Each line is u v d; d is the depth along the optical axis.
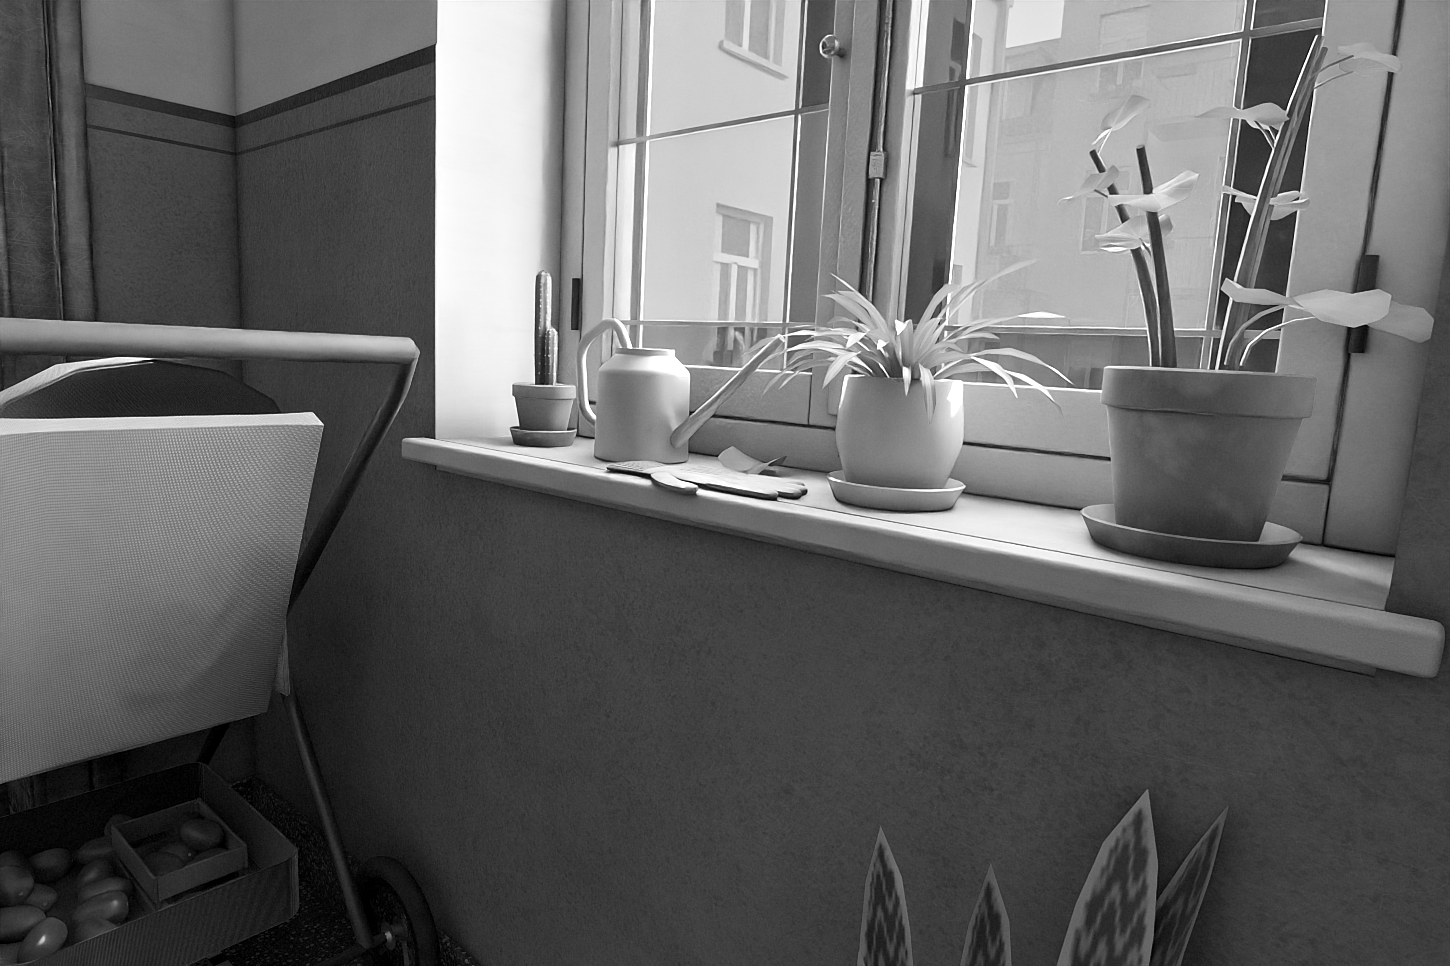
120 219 1.490
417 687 1.335
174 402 1.213
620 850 1.050
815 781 0.849
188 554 1.069
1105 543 0.697
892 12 0.960
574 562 1.063
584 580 1.053
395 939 1.317
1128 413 0.676
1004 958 0.621
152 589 1.060
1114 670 0.655
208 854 1.334
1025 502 0.918
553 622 1.100
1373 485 0.719
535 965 1.189
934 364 0.813
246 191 1.598
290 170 1.475
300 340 0.926
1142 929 0.615
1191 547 0.638
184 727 1.212
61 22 1.373
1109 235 0.665
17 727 1.035
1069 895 0.691
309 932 1.504
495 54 1.236
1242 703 0.600
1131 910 0.621
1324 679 0.568
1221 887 0.618
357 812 1.505
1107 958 0.627
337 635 1.499
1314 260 0.731
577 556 1.058
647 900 1.025
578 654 1.072
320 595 1.530
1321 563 0.677
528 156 1.302
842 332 0.811
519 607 1.145
